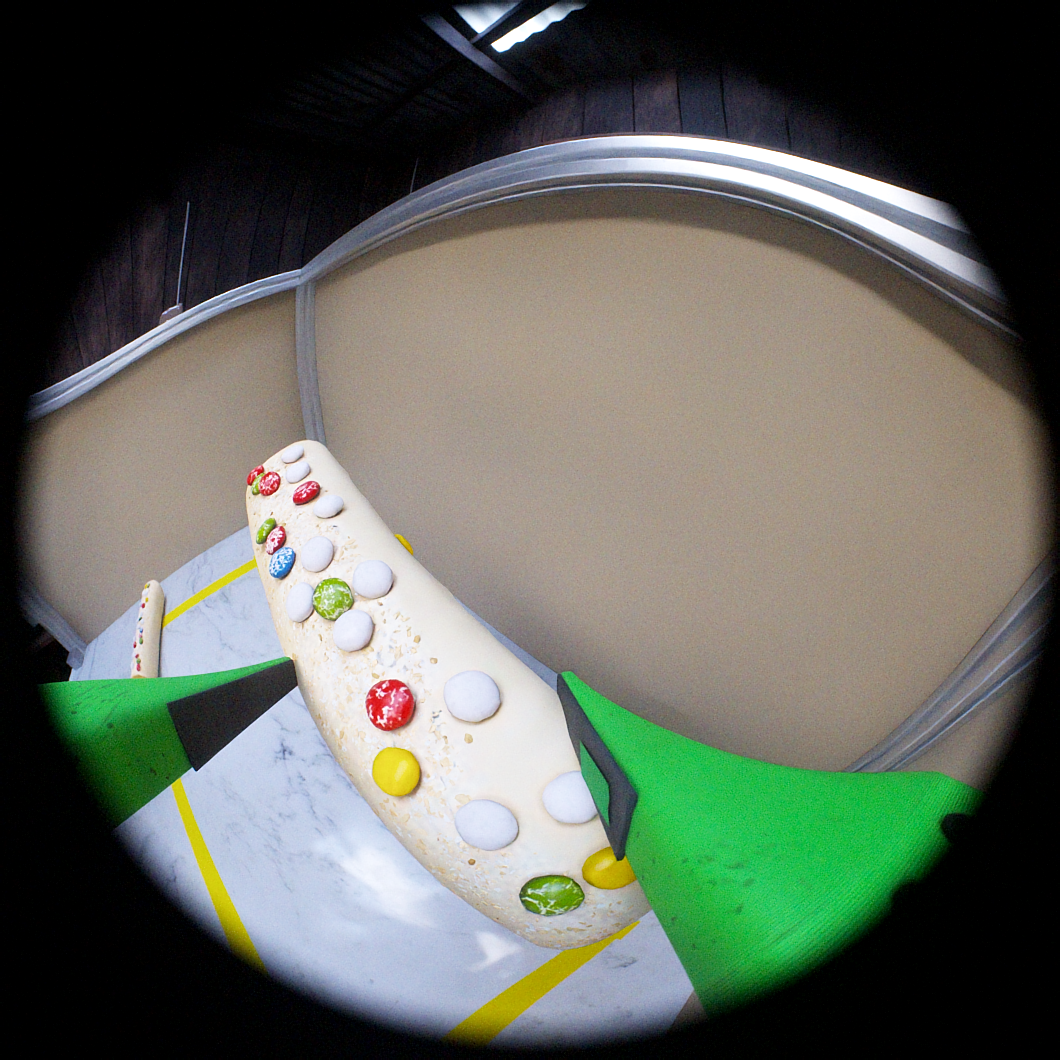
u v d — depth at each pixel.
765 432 0.181
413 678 0.083
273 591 0.109
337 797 0.260
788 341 0.144
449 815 0.058
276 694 0.073
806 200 0.057
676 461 0.233
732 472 0.208
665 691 0.331
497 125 0.582
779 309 0.138
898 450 0.113
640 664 0.340
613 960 0.091
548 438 0.300
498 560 0.426
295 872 0.133
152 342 0.210
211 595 0.458
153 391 0.285
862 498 0.146
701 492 0.229
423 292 0.318
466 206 0.213
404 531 0.582
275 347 0.531
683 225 0.144
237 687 0.055
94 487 0.178
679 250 0.158
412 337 0.361
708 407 0.201
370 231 0.269
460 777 0.065
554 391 0.274
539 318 0.251
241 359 0.472
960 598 0.077
